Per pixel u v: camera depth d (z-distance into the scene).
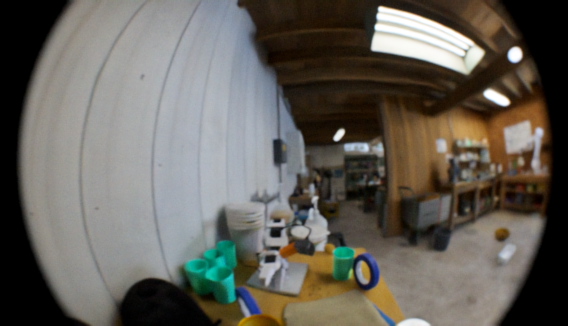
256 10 0.853
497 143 1.126
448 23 0.442
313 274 0.443
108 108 0.161
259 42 1.158
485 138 1.429
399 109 2.195
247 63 0.919
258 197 0.993
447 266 0.790
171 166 0.368
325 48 1.317
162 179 0.331
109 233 0.146
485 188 1.469
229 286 0.300
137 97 0.237
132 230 0.210
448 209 1.391
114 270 0.122
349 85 2.022
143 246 0.227
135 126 0.244
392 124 2.215
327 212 3.602
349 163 5.881
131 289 0.103
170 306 0.117
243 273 0.452
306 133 4.518
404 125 2.163
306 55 1.351
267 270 0.272
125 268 0.153
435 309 0.401
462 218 1.324
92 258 0.080
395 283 0.985
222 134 0.656
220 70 0.612
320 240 0.662
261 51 1.220
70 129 0.071
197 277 0.302
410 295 0.727
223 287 0.287
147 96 0.269
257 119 1.118
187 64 0.398
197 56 0.440
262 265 0.293
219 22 0.529
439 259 0.987
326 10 0.851
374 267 0.297
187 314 0.125
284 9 0.863
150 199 0.283
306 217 2.502
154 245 0.262
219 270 0.349
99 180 0.146
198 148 0.494
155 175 0.308
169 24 0.264
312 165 6.388
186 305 0.143
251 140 0.995
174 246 0.329
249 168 0.943
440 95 1.653
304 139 5.341
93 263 0.078
